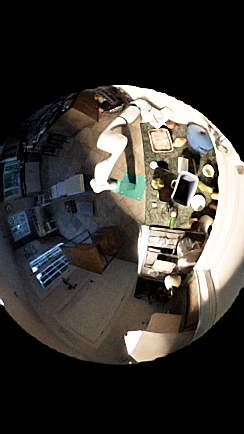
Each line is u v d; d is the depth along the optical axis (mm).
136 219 1740
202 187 388
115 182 835
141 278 987
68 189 1744
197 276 205
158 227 701
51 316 751
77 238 2954
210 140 156
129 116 178
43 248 2809
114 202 1810
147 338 82
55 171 2284
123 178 1520
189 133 232
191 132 215
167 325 390
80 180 1519
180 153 403
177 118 209
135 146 1176
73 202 2318
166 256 776
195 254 408
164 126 337
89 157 1621
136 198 1568
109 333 675
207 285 127
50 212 3351
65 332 536
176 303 706
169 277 757
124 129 1070
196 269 231
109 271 1987
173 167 478
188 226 581
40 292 1171
